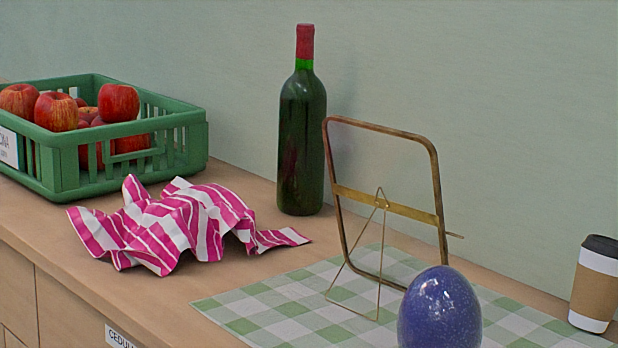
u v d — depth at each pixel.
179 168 1.529
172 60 1.741
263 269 1.192
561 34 1.071
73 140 1.375
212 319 1.045
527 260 1.170
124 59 1.883
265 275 1.173
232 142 1.635
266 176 1.574
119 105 1.579
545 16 1.084
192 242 1.164
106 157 1.426
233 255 1.234
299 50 1.329
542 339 1.023
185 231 1.168
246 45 1.551
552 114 1.101
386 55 1.299
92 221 1.206
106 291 1.111
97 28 1.949
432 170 0.989
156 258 1.136
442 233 1.028
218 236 1.239
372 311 1.077
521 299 1.129
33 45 2.216
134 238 1.214
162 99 1.624
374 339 1.009
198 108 1.551
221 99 1.637
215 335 1.011
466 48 1.184
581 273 1.030
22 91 1.530
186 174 1.544
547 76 1.097
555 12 1.072
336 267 1.197
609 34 1.023
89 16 1.967
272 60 1.503
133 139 1.550
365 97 1.348
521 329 1.045
